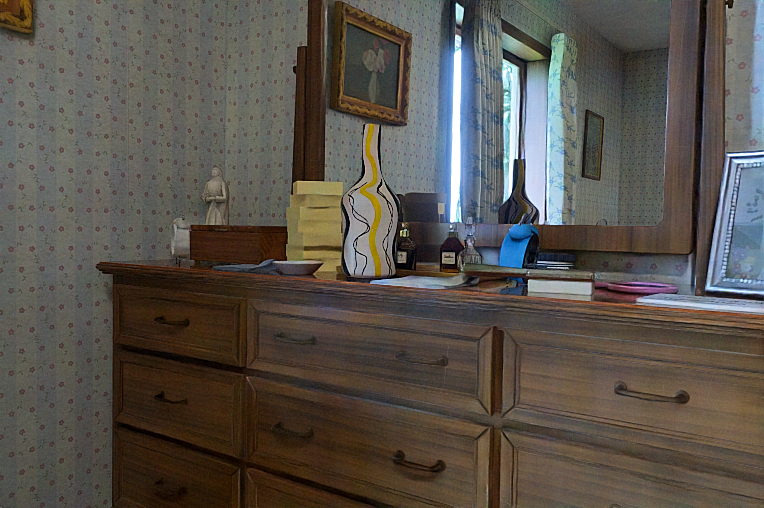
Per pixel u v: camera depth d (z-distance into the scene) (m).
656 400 0.914
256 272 1.419
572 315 0.993
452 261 1.420
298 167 1.869
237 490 1.430
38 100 1.640
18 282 1.618
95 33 1.756
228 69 2.119
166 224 1.963
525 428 1.073
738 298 1.066
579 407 1.008
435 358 1.150
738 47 1.302
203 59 2.050
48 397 1.691
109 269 1.650
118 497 1.680
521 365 1.060
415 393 1.167
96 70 1.762
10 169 1.592
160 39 1.920
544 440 1.035
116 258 1.833
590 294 1.068
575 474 1.014
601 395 0.989
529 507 1.057
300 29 1.943
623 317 0.950
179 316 1.536
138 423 1.624
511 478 1.068
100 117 1.777
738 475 0.893
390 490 1.206
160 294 1.565
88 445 1.787
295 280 1.302
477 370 1.101
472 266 1.159
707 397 0.907
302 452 1.330
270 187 2.026
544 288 1.096
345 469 1.268
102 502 1.828
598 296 1.052
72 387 1.743
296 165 1.874
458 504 1.130
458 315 1.138
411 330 1.173
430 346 1.155
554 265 1.316
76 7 1.710
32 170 1.635
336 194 1.494
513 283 1.269
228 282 1.414
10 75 1.583
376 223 1.251
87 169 1.753
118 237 1.835
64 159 1.700
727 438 0.894
